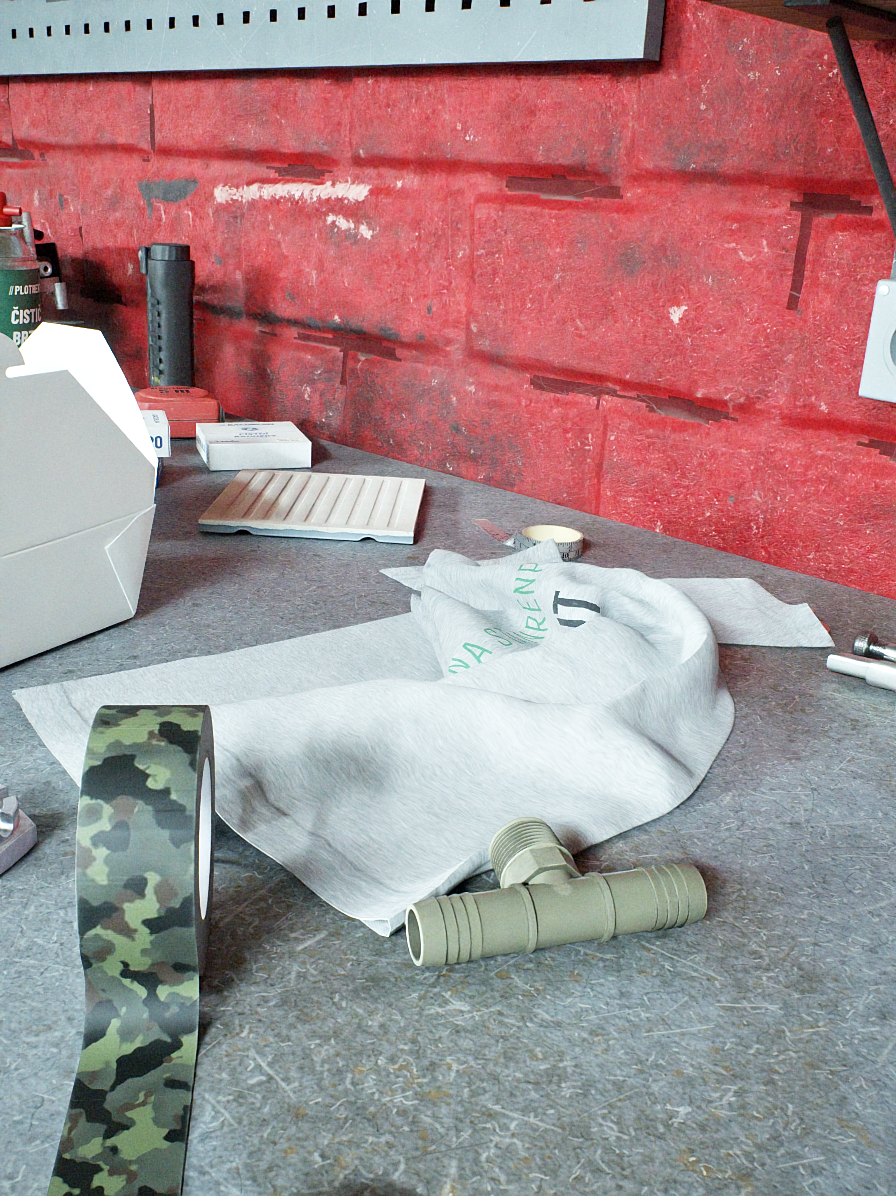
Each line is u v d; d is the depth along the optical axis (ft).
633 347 2.858
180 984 1.138
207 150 3.826
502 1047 1.146
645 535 2.804
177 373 3.707
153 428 2.935
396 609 2.262
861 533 2.571
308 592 2.327
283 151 3.582
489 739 1.668
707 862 1.475
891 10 1.903
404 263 3.332
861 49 2.353
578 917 1.266
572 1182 0.996
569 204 2.928
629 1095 1.094
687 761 1.691
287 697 1.734
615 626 1.873
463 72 3.044
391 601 2.302
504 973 1.252
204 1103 1.060
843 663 2.024
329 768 1.579
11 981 1.202
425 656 2.027
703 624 1.851
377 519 2.708
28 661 1.947
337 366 3.663
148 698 1.822
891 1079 1.131
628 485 2.958
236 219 3.830
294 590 2.333
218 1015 1.170
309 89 3.440
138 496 2.025
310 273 3.597
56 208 4.519
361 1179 0.989
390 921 1.279
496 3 2.818
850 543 2.592
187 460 3.281
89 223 4.362
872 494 2.520
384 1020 1.175
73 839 1.456
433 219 3.209
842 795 1.655
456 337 3.277
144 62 3.805
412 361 3.427
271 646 2.037
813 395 2.570
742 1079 1.121
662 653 1.905
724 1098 1.096
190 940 1.104
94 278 4.430
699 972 1.269
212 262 3.922
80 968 1.227
